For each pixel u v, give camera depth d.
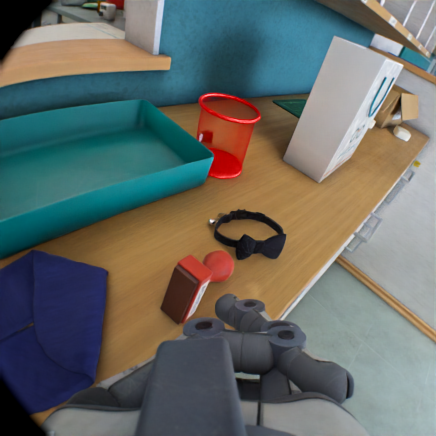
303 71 0.828
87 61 0.347
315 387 0.076
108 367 0.181
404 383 1.163
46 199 0.269
